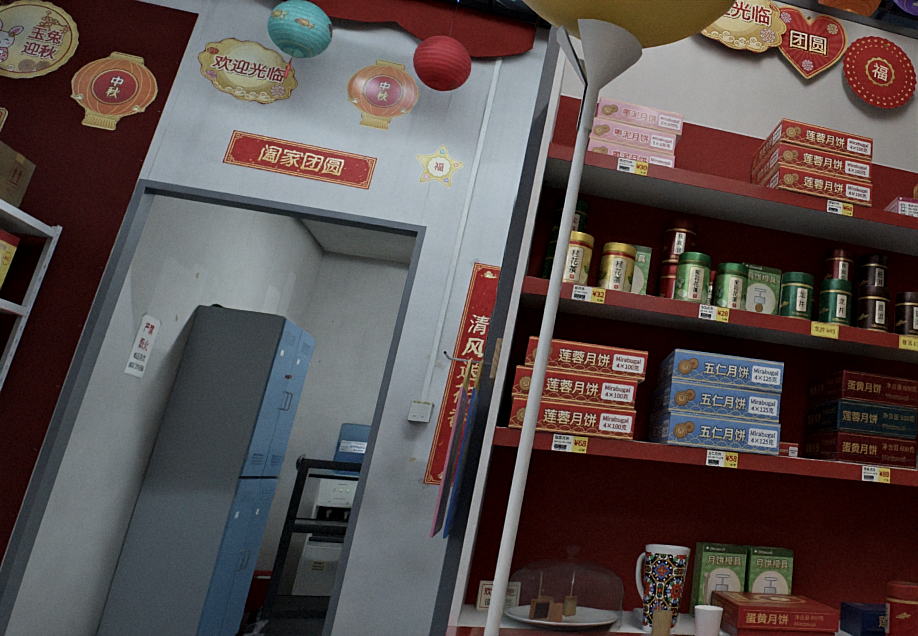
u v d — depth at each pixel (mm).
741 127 2122
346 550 3152
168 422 4011
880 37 2326
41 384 2986
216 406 4097
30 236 3109
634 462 1775
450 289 3551
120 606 3739
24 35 3300
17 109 3217
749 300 1870
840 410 1734
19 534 2838
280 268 5440
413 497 3283
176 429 4013
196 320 4178
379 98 3704
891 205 1987
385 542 3205
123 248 3203
